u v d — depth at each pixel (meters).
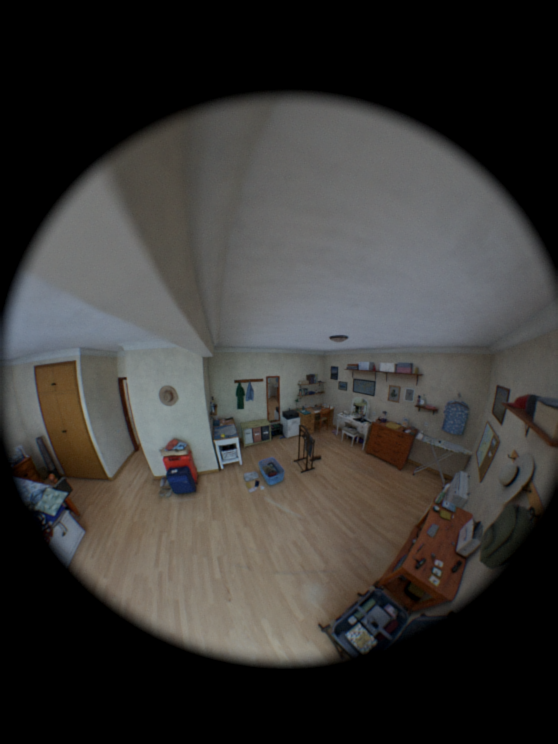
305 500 1.808
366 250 0.337
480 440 0.930
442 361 1.755
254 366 3.756
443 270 0.282
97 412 1.289
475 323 0.550
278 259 0.438
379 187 0.111
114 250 0.052
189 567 0.559
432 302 0.543
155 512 1.088
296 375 4.444
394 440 2.326
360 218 0.215
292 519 1.456
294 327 1.572
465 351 1.332
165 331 0.401
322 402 5.143
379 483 1.923
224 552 0.868
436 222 0.128
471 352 1.237
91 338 0.769
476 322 0.529
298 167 0.101
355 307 0.878
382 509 1.374
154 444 1.750
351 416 3.680
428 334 1.206
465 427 1.320
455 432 1.427
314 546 1.021
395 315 0.892
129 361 1.474
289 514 1.545
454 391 1.562
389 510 1.316
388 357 2.842
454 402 1.451
